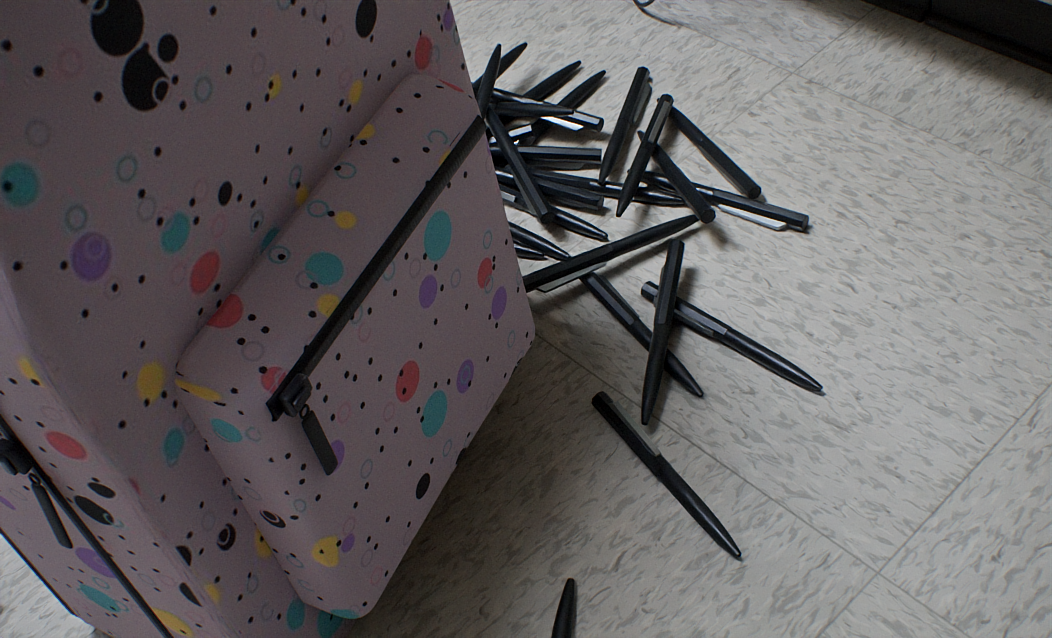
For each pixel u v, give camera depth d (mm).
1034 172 807
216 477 537
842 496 670
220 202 488
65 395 449
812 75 918
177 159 457
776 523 667
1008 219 783
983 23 900
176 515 518
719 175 862
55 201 414
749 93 917
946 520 647
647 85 938
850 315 755
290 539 562
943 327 735
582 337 784
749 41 960
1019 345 715
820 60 928
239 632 578
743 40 963
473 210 612
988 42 895
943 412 694
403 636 663
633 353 767
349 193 554
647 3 990
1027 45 880
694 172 869
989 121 848
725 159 851
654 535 676
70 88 406
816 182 839
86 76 410
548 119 918
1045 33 862
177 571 539
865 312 754
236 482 542
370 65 563
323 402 531
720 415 723
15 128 394
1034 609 604
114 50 417
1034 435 672
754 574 648
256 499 545
